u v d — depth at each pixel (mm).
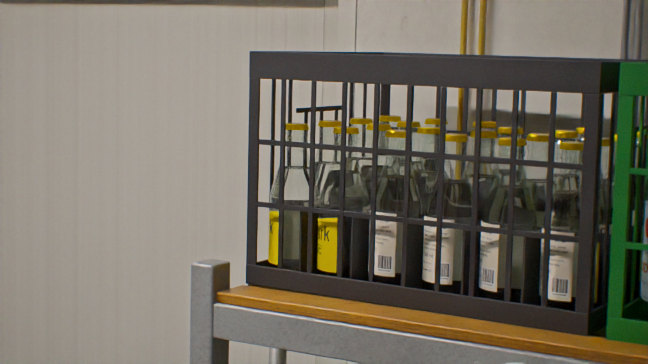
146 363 2173
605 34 1539
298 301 1284
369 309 1255
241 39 2011
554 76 1157
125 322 2189
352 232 1295
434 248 1255
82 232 2221
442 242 1250
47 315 2282
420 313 1242
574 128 1570
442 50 1652
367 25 1706
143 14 2107
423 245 1274
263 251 2027
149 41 2106
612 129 1176
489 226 1222
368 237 1324
